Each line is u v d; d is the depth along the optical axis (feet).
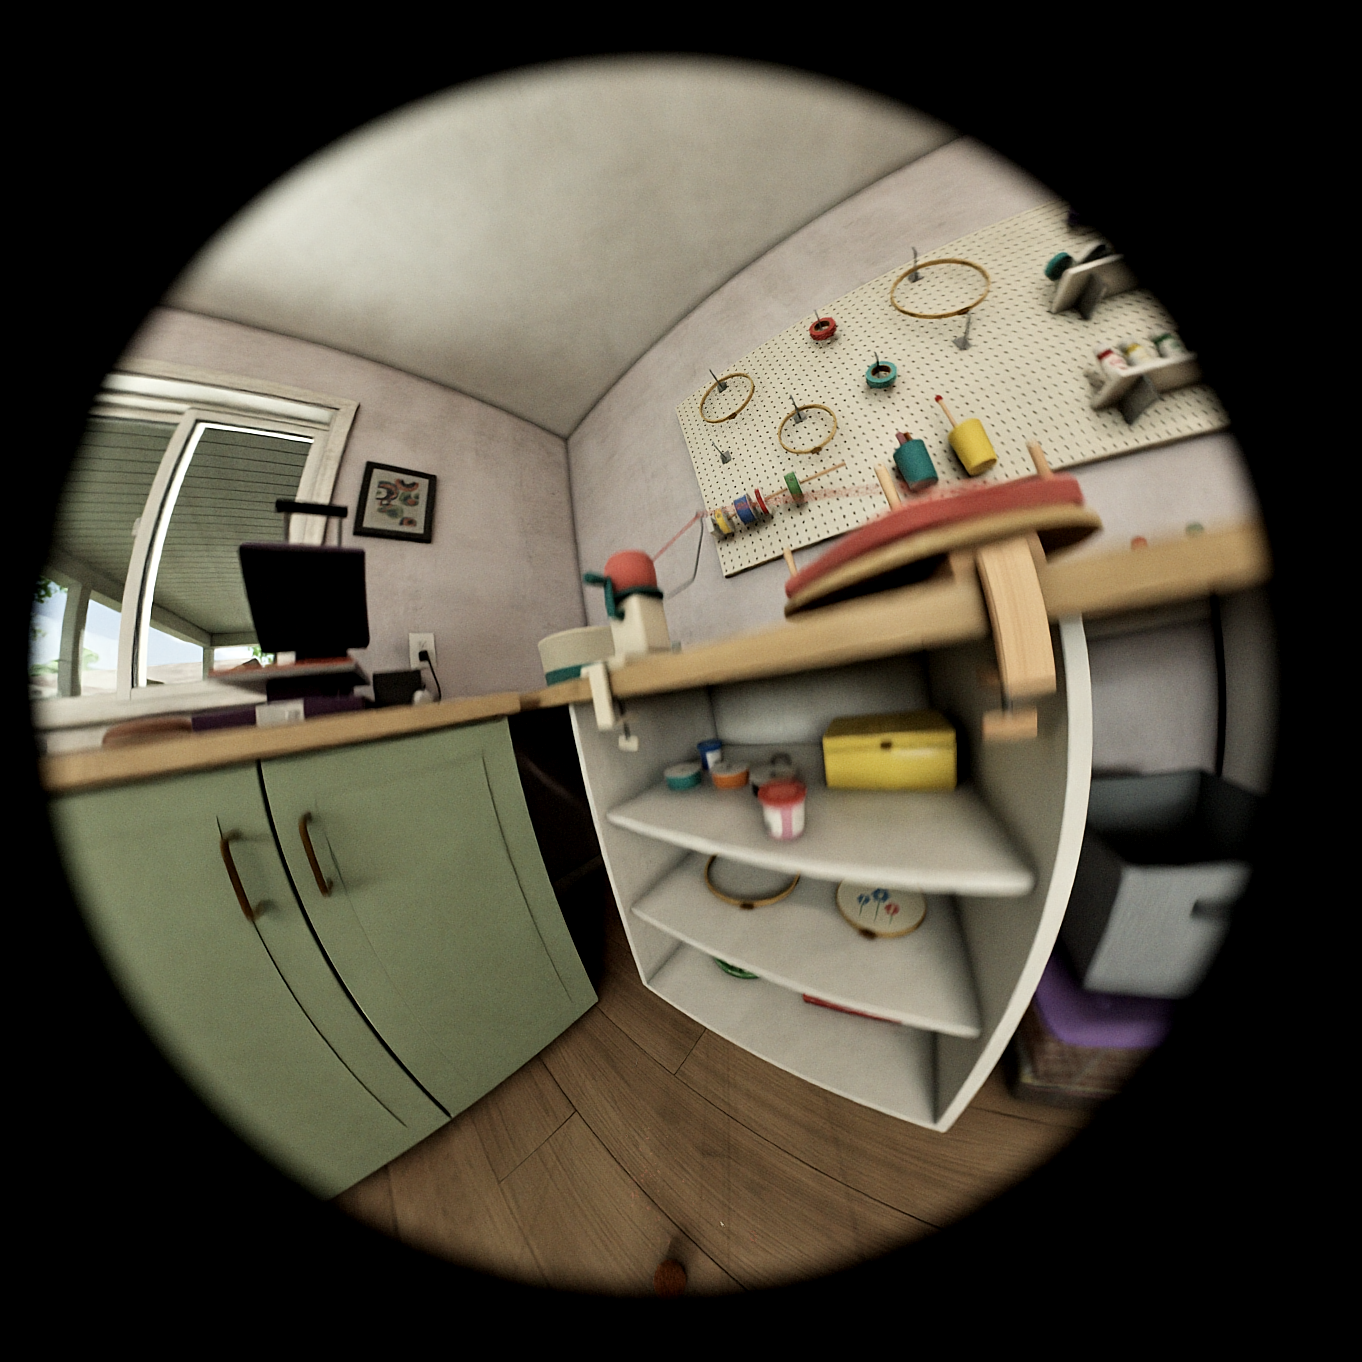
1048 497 0.311
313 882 0.568
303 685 0.949
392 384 1.969
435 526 2.568
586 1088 0.848
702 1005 1.240
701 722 2.545
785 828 0.955
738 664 0.755
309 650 1.212
